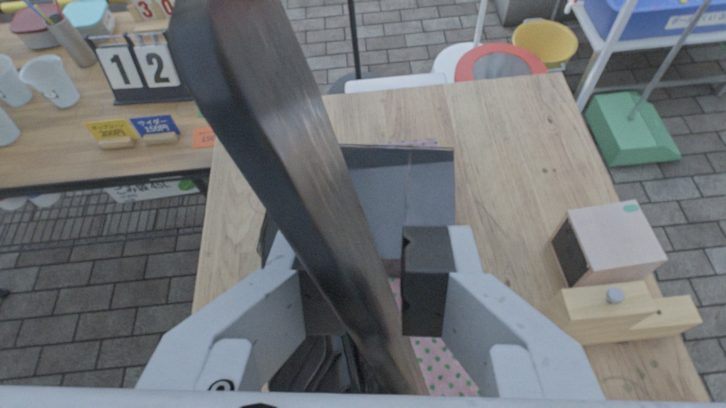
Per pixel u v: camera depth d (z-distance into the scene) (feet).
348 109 2.511
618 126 5.608
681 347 1.755
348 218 0.313
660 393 1.673
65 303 5.104
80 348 4.822
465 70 4.884
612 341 1.761
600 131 5.851
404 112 2.479
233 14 0.171
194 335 0.216
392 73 6.838
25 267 5.384
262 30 0.262
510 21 7.193
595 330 1.566
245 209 2.192
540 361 0.204
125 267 5.309
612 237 1.714
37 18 3.874
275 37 0.335
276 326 0.260
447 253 0.278
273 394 0.167
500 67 5.305
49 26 3.429
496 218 2.099
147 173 3.162
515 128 2.381
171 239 5.482
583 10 5.594
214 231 2.134
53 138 3.379
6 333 4.951
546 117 2.411
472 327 0.254
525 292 1.903
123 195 4.562
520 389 0.191
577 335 1.609
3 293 5.119
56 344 4.867
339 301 0.193
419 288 0.271
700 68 6.586
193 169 3.164
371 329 0.213
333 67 6.971
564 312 1.459
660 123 5.904
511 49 5.027
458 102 2.499
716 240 5.132
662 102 6.273
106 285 5.199
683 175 5.617
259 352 0.252
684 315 1.628
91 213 5.740
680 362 1.726
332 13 7.689
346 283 0.188
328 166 0.329
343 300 0.193
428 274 0.265
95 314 5.017
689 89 6.376
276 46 0.312
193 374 0.197
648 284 1.896
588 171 2.214
